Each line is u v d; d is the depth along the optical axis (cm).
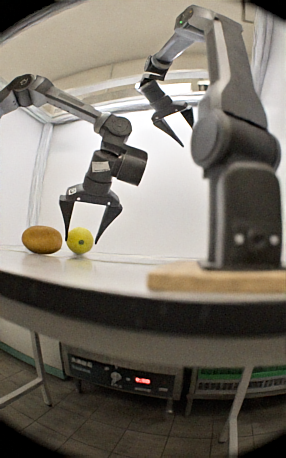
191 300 13.6
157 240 75.9
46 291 16.2
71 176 86.5
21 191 81.8
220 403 92.1
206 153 19.8
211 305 13.2
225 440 56.1
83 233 55.8
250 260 15.6
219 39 19.3
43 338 112.1
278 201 15.6
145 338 15.0
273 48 36.2
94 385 110.2
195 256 72.5
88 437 60.0
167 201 76.2
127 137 45.5
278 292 13.4
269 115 57.6
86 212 83.2
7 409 61.0
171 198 76.0
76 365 95.7
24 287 16.8
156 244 75.8
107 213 52.7
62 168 88.1
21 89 36.9
